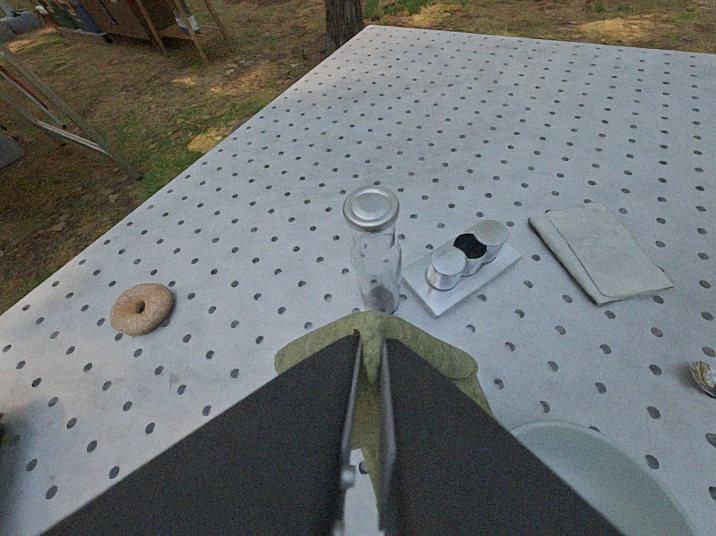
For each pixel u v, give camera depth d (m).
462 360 0.204
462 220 0.419
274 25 3.458
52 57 3.654
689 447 0.250
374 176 0.493
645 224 0.383
